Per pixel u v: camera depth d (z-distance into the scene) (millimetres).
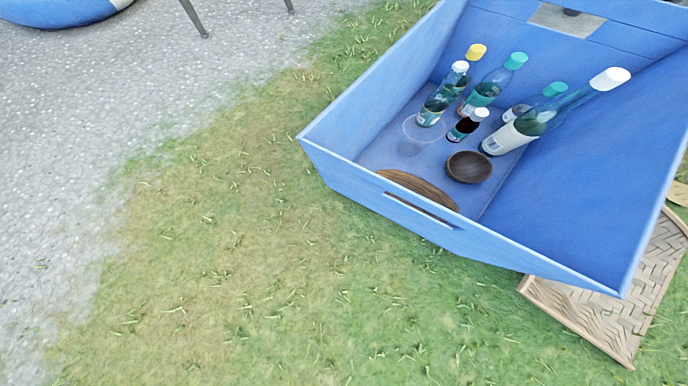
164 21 747
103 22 754
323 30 709
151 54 694
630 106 318
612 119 332
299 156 553
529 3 354
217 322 431
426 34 330
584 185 285
